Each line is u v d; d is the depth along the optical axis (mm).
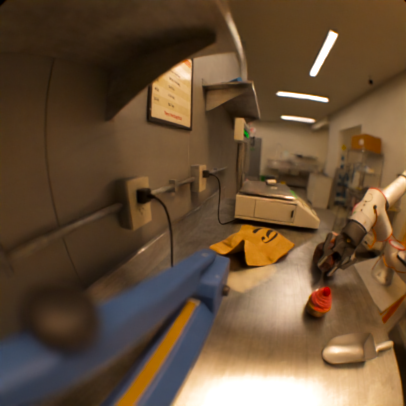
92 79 208
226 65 993
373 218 326
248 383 167
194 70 569
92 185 279
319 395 107
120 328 86
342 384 107
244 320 302
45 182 183
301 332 250
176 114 514
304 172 5785
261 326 283
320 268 422
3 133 94
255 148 6791
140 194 340
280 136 6175
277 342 240
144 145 407
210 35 159
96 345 64
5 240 119
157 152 467
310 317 281
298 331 254
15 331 96
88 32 99
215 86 661
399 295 351
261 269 469
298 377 157
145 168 429
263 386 157
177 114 520
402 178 348
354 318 237
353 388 86
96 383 132
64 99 174
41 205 181
